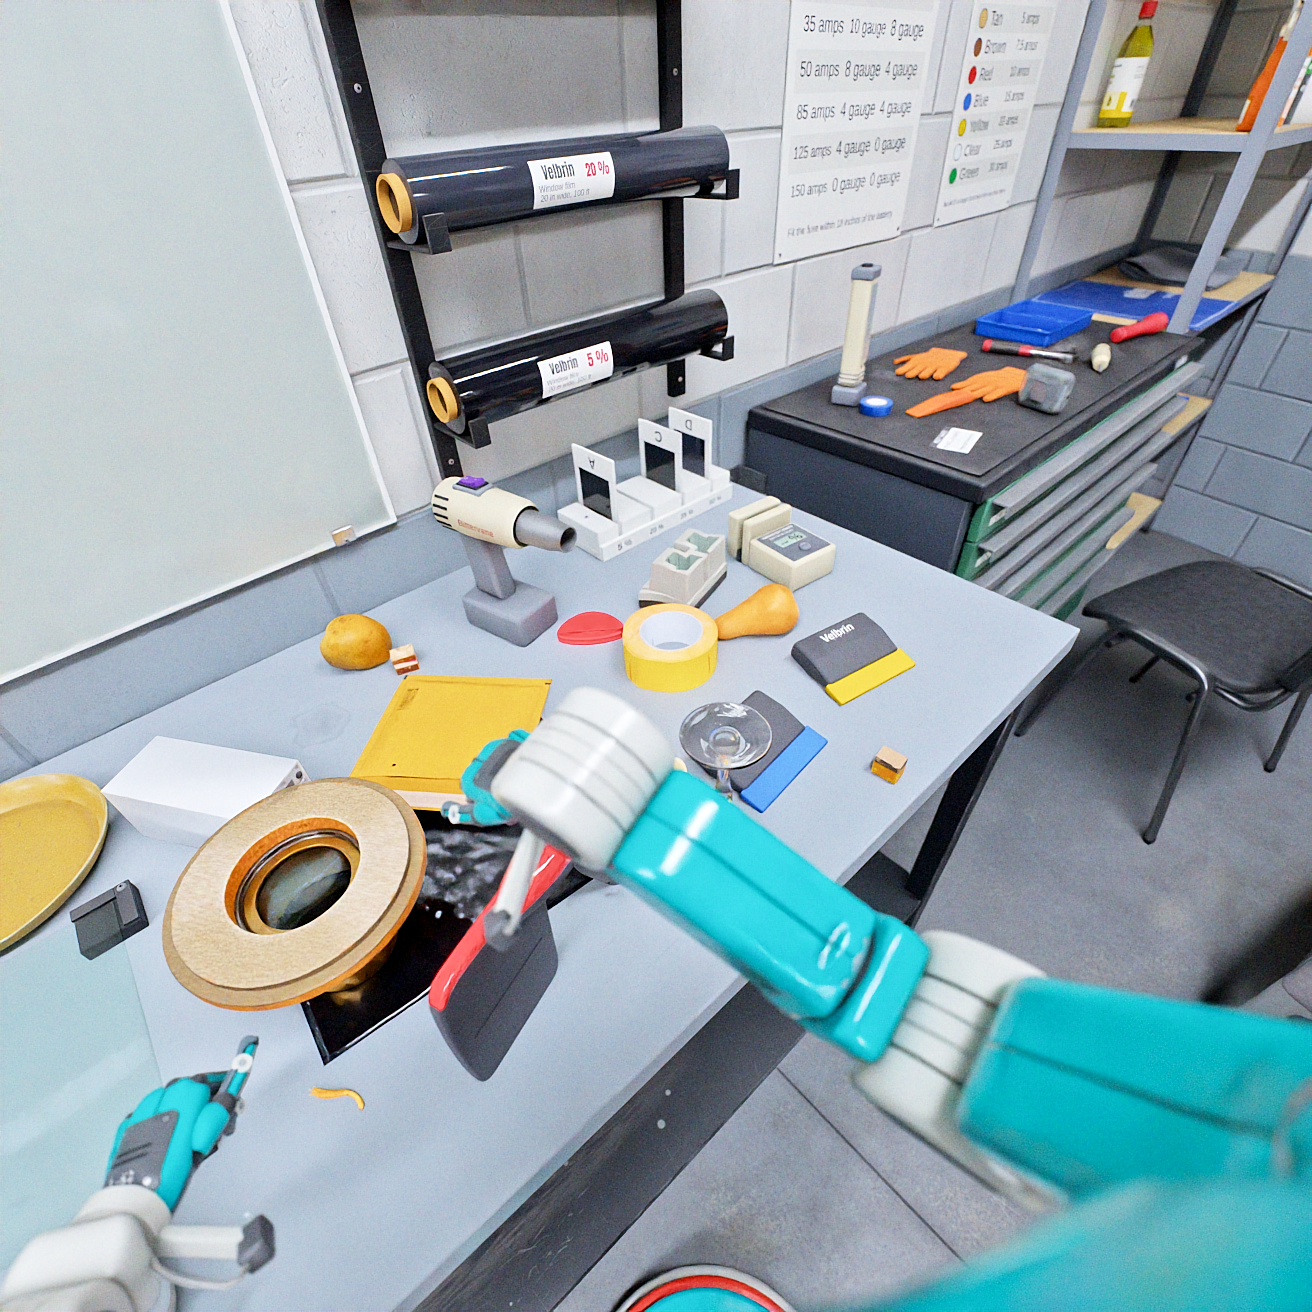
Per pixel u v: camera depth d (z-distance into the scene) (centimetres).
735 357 124.3
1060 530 133.3
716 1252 108.1
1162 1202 7.2
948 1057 24.1
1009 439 113.1
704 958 56.5
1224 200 141.9
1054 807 170.3
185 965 46.3
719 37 90.7
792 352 134.4
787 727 73.2
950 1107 23.2
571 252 92.5
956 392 125.8
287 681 87.3
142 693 83.1
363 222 74.1
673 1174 99.1
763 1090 126.0
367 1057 51.8
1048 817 168.1
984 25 123.4
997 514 111.6
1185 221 218.1
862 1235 108.5
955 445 112.1
